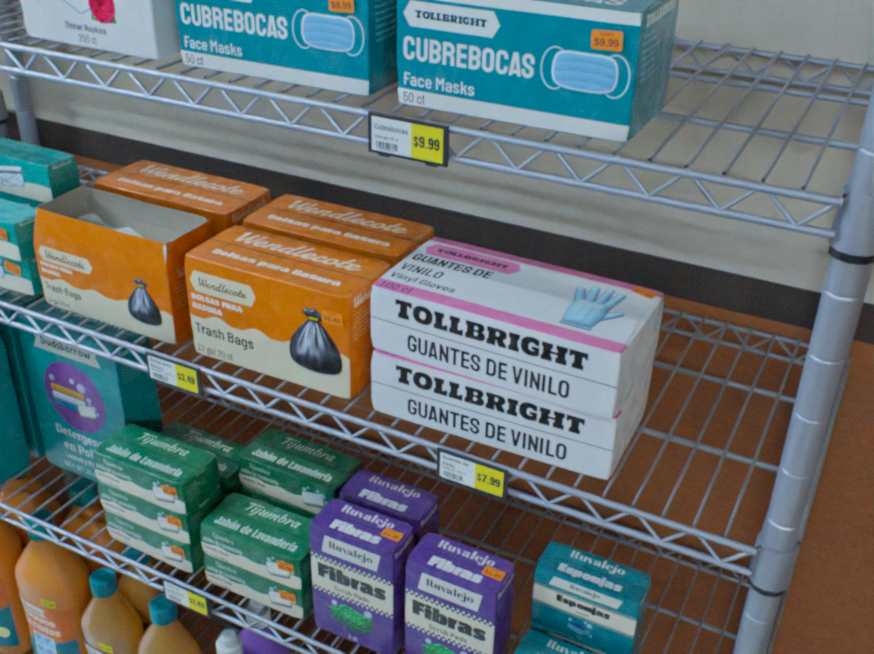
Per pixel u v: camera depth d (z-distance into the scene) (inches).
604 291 34.24
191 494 45.26
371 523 41.54
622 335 31.64
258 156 52.75
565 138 44.10
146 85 54.20
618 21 26.32
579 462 33.52
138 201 42.01
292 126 31.82
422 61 29.47
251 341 38.14
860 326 41.54
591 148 43.74
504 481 34.17
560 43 27.31
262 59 32.15
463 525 57.89
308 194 52.16
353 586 41.99
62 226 40.59
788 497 29.56
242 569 45.07
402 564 41.14
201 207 41.72
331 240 39.17
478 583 38.65
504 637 40.70
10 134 60.96
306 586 44.22
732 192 41.67
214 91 52.18
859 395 43.04
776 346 43.82
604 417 32.06
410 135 29.73
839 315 26.40
